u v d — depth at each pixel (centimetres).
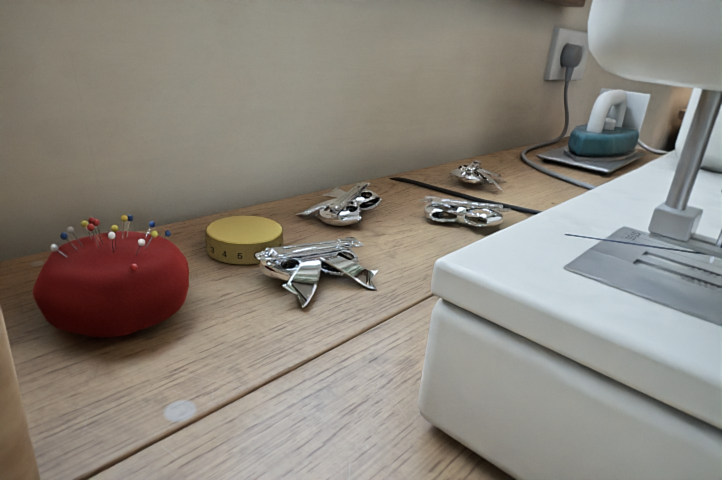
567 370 15.2
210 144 43.5
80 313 22.3
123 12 35.0
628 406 14.1
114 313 22.6
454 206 43.3
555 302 15.3
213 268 32.2
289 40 46.0
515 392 16.5
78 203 36.9
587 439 15.1
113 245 24.9
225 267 32.4
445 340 18.1
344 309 28.8
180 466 17.8
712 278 17.6
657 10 12.2
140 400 20.7
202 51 40.2
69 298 22.4
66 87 33.9
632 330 14.1
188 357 23.6
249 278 31.3
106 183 38.0
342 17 49.7
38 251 35.9
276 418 20.4
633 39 12.8
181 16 38.1
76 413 19.7
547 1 77.1
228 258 32.7
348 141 56.1
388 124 60.2
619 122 76.2
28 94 32.4
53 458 17.6
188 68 39.8
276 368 23.3
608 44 13.4
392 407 21.5
